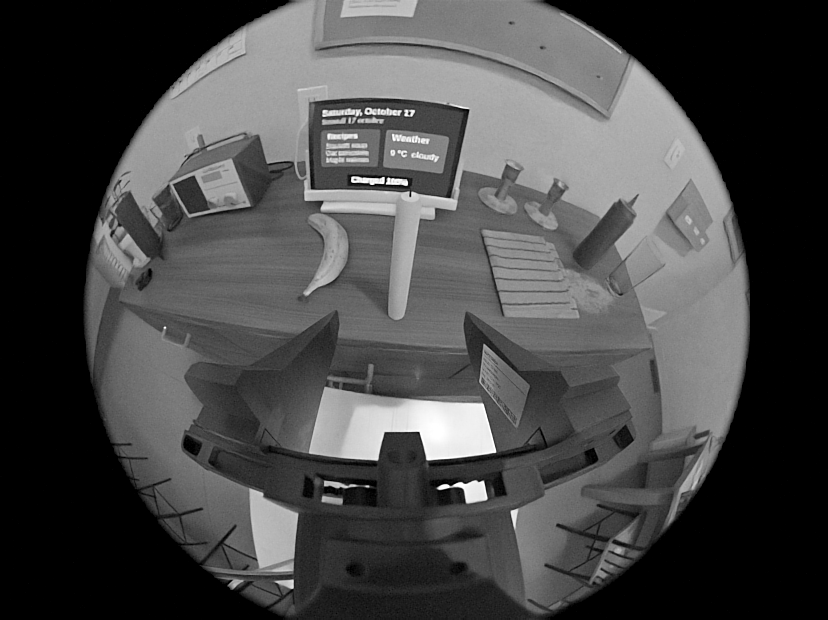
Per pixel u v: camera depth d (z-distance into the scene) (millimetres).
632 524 345
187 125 212
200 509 466
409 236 163
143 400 634
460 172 335
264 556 136
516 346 91
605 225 299
